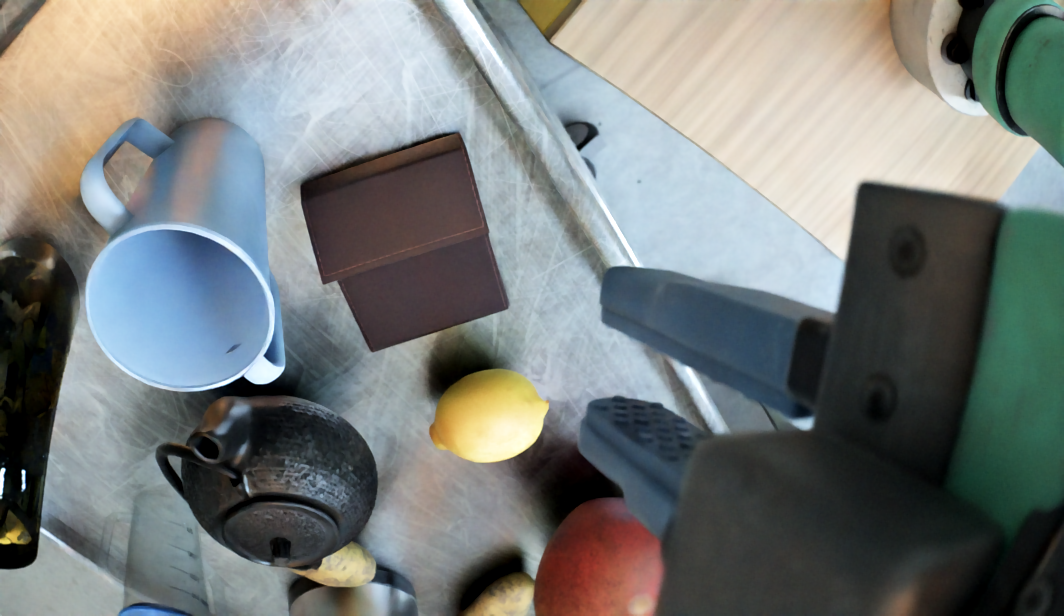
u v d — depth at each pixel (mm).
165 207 205
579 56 401
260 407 335
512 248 363
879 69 453
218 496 321
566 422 467
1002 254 52
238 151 260
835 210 535
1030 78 326
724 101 445
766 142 475
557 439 477
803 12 410
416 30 274
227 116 274
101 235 288
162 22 234
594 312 407
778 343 90
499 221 350
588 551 457
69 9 208
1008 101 360
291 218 317
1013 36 331
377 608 506
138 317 243
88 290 200
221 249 289
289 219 317
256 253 226
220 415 314
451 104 302
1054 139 324
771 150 481
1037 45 316
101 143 258
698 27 404
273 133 287
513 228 355
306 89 278
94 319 211
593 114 1314
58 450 367
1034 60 319
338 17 261
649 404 146
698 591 61
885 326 65
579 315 406
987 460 52
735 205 1549
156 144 243
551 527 552
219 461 302
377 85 286
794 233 1652
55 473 380
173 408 373
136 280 249
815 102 461
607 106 1310
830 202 528
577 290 393
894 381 64
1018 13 322
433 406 425
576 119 1313
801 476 56
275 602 542
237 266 279
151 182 223
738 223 1586
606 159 1389
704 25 404
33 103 228
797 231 1650
